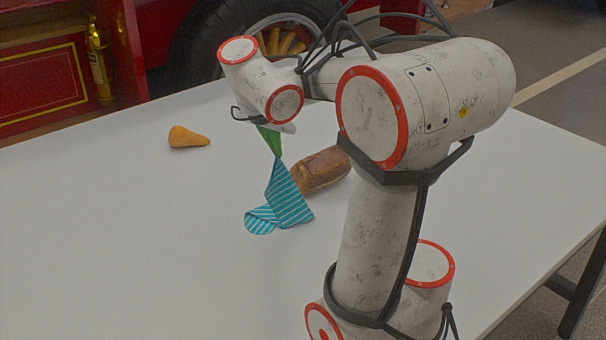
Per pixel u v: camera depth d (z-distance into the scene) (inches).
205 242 48.43
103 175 56.82
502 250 48.25
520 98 139.65
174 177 56.75
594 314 80.01
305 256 47.16
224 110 69.36
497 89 22.65
